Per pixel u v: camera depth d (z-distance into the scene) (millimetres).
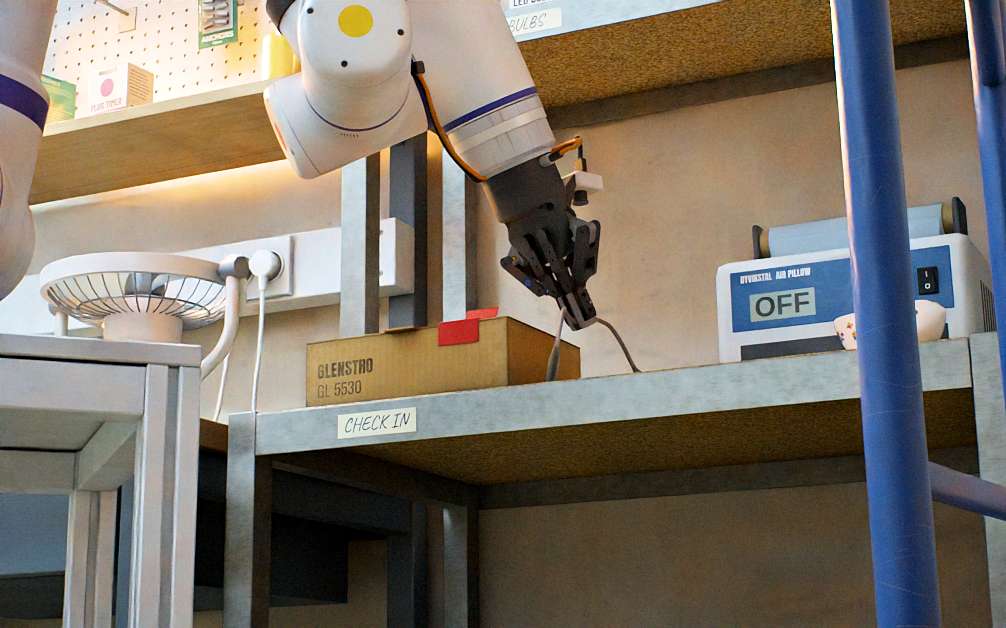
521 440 1873
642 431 1826
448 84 1635
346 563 2206
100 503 1609
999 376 1444
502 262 1724
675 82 2206
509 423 1637
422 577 2202
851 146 704
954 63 2084
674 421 1770
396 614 2179
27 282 2509
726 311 1861
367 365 1751
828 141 2132
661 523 2114
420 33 1642
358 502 2090
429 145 2392
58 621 2486
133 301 1966
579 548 2154
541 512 2189
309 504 1989
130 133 2355
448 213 2288
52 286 2027
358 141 1620
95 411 1225
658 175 2225
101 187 2584
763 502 2063
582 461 2022
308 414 1740
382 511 2140
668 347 2164
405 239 2270
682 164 2214
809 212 2122
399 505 2181
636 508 2133
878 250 688
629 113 2237
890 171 697
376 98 1520
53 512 1787
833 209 2109
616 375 1602
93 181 2555
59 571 1767
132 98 2397
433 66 1629
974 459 1941
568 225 1660
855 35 712
